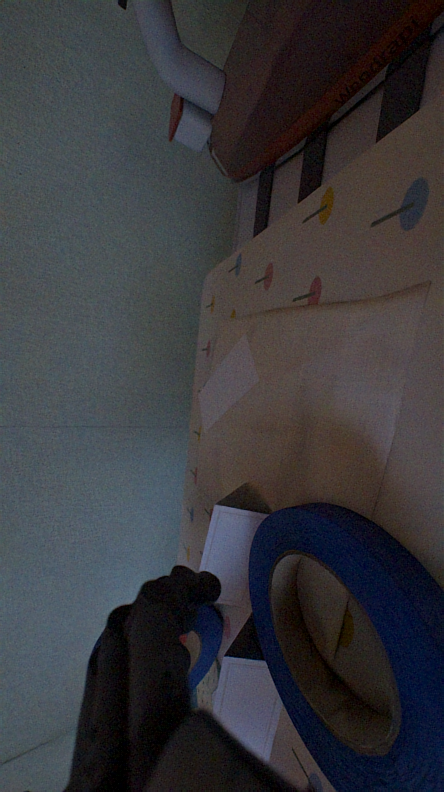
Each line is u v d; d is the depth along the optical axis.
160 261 0.394
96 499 0.397
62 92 0.314
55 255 0.332
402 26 0.138
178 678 0.063
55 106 0.313
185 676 0.065
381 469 0.133
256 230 0.280
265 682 0.185
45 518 0.367
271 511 0.208
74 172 0.330
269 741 0.195
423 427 0.119
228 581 0.222
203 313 0.357
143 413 0.413
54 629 0.393
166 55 0.194
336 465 0.157
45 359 0.342
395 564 0.111
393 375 0.130
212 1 0.380
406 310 0.126
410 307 0.124
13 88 0.294
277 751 0.191
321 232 0.178
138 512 0.431
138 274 0.382
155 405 0.420
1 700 0.372
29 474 0.351
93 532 0.401
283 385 0.204
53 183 0.322
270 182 0.263
